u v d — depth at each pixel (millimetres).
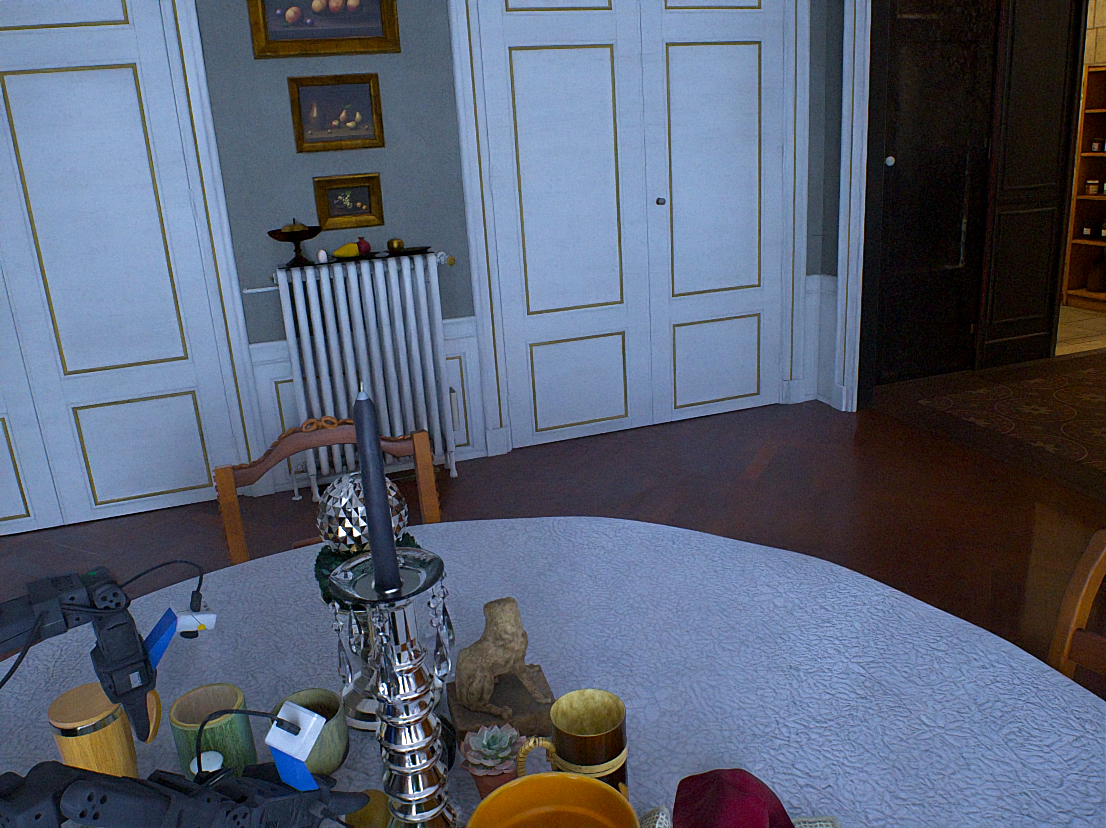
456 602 1288
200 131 3269
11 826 493
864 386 4283
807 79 4019
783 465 3684
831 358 4382
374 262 3453
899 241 4483
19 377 3314
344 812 736
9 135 3082
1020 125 4535
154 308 3413
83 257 3279
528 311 3921
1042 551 2809
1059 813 813
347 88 3400
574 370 4080
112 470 3525
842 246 4131
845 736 948
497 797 721
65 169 3178
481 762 866
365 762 957
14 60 3026
